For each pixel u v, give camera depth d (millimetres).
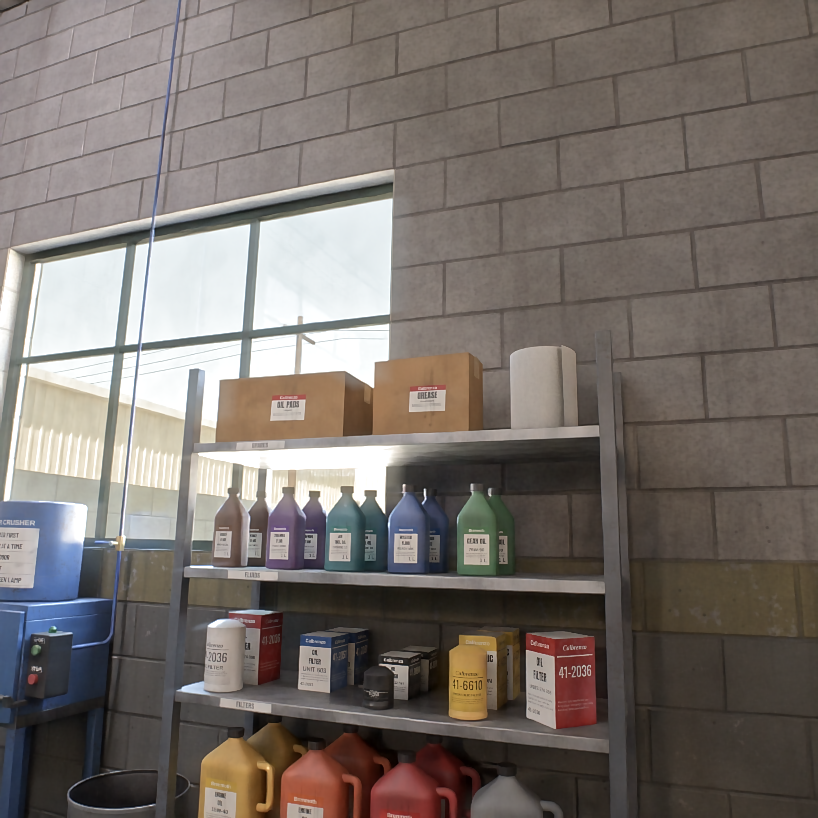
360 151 2527
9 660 2112
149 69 3047
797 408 1833
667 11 2195
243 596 2336
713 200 2025
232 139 2773
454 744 1985
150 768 2335
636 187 2119
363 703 1697
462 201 2331
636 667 1852
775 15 2063
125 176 2960
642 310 2039
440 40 2497
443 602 2083
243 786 1774
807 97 1982
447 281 2291
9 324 3138
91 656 2387
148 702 2391
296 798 1709
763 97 2028
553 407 1739
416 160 2431
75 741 2472
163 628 2428
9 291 3145
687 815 1736
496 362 2171
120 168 2982
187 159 2844
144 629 2457
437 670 1989
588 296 2107
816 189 1923
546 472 2046
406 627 2107
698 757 1754
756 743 1713
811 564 1752
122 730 2407
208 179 2776
